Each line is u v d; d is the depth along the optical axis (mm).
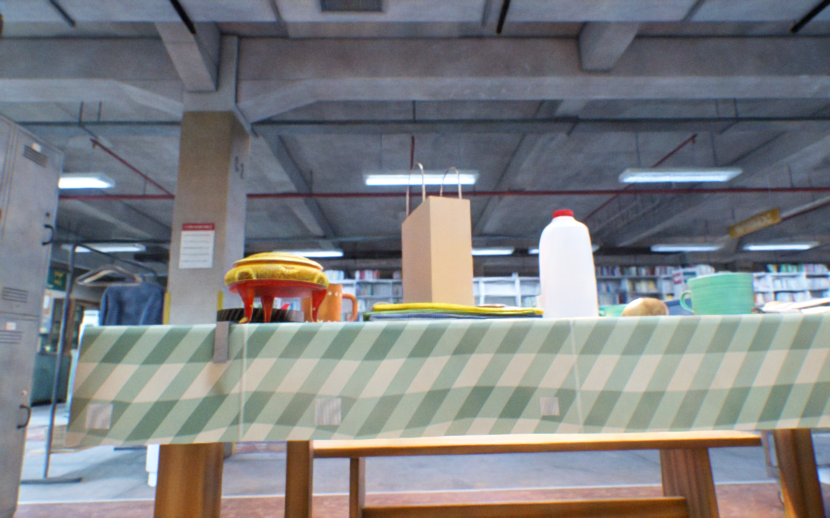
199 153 3438
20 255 2069
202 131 3472
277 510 2127
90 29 3559
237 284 570
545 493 2307
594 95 3941
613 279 10077
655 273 9878
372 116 4920
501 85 3766
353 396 498
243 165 3726
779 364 520
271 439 493
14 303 2032
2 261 1975
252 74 3617
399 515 1415
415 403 501
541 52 3718
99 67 3596
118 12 2613
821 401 512
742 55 3758
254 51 3656
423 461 3074
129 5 2564
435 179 5248
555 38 3746
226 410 496
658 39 3768
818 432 3811
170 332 513
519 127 4455
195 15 2647
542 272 906
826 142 5073
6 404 1982
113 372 500
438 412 500
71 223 8454
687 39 3774
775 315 535
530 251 8981
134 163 5961
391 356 511
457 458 3143
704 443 1345
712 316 533
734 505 2069
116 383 497
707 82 3788
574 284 872
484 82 3719
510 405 506
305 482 1121
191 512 536
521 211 8278
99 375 500
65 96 3795
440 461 3064
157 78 3591
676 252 9913
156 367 502
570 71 3692
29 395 2104
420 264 840
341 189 7020
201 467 545
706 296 711
